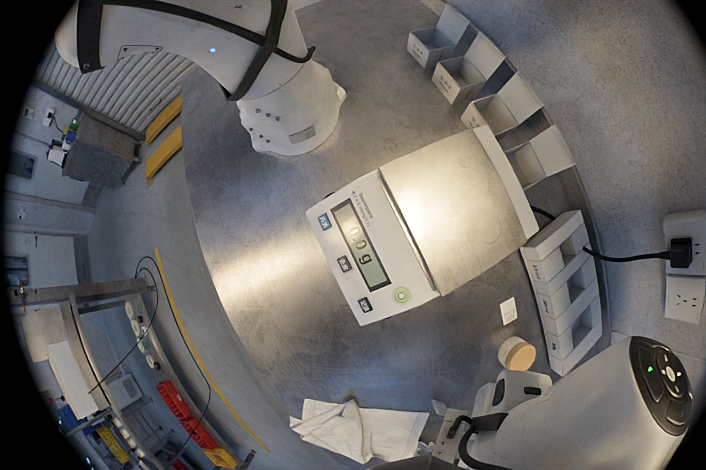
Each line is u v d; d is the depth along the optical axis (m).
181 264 1.056
